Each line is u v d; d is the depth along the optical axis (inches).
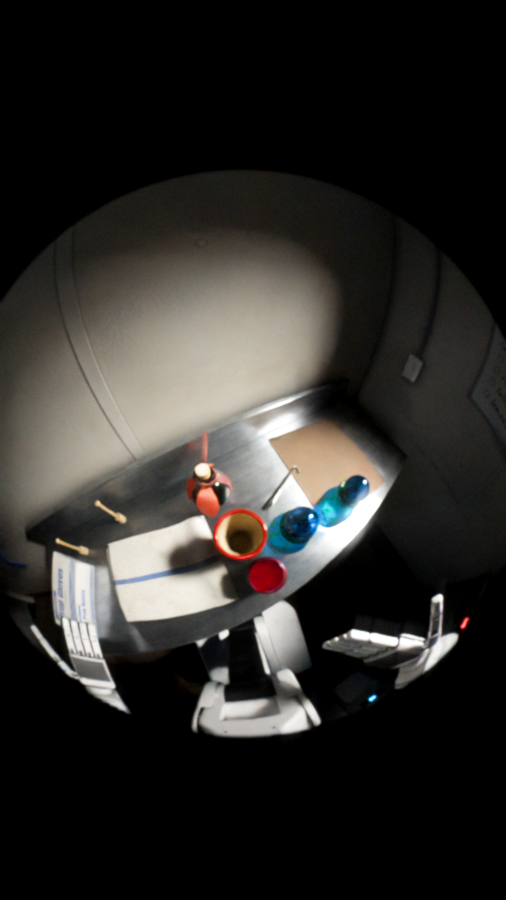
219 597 9.74
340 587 33.78
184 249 4.42
